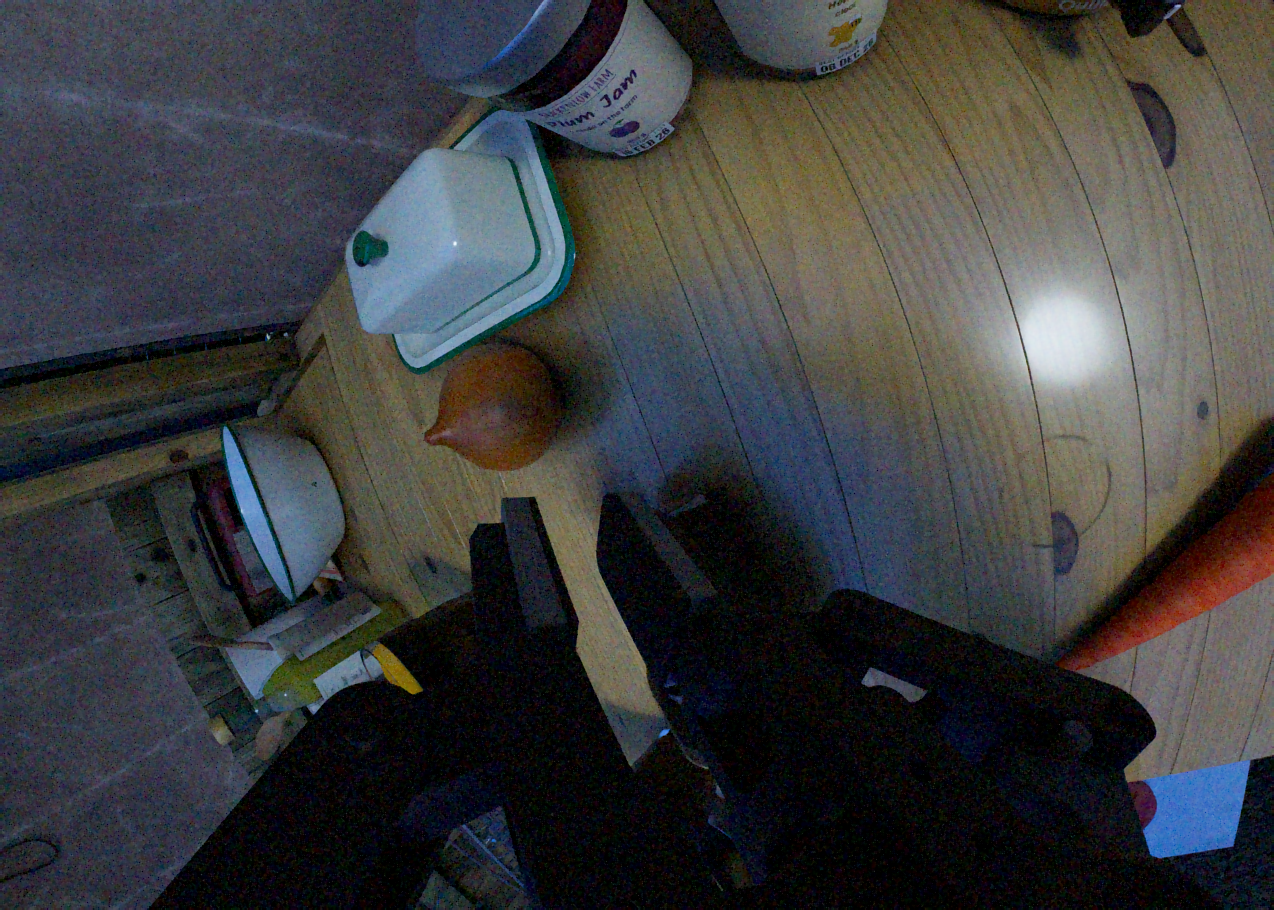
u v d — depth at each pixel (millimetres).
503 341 259
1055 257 115
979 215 128
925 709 51
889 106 133
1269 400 70
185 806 358
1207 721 84
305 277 421
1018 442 136
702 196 181
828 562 188
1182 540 97
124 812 272
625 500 86
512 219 212
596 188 205
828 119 146
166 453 499
